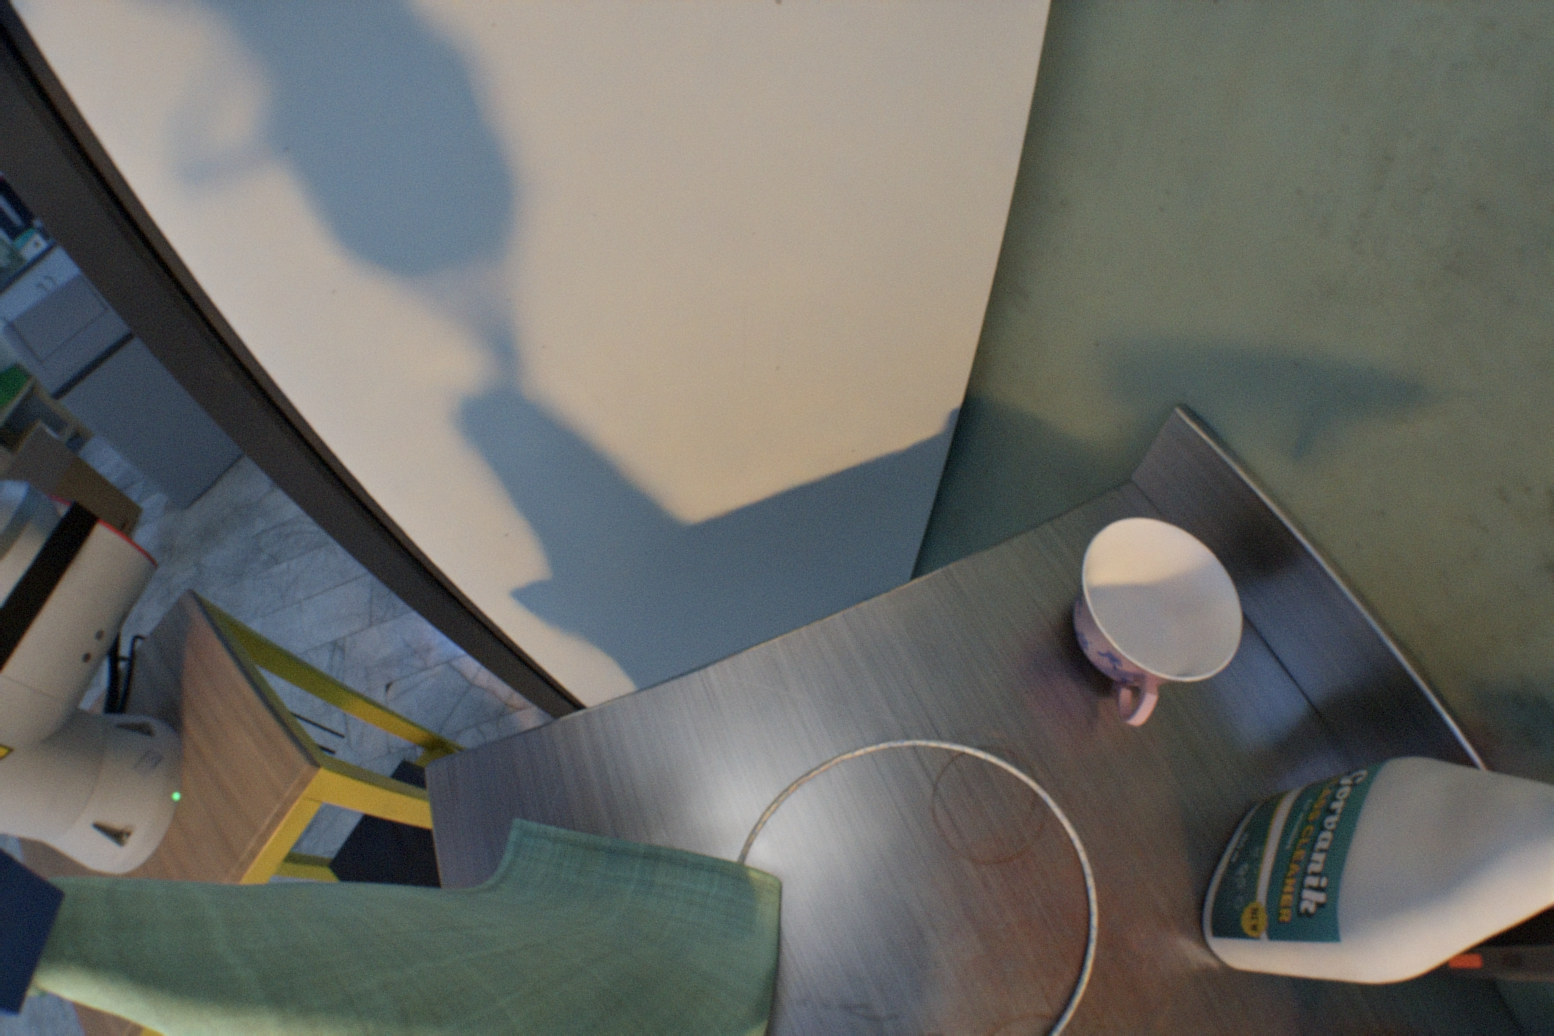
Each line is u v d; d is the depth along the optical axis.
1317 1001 0.178
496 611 0.513
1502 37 0.095
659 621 0.652
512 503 0.419
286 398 0.277
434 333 0.290
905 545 0.762
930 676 0.315
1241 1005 0.187
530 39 0.198
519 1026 0.106
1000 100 0.308
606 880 0.251
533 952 0.142
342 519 0.353
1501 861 0.093
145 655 0.401
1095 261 0.364
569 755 0.294
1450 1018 0.150
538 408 0.364
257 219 0.196
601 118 0.241
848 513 0.636
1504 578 0.161
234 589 1.273
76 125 0.125
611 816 0.274
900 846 0.260
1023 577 0.351
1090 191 0.339
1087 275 0.377
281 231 0.206
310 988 0.072
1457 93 0.120
